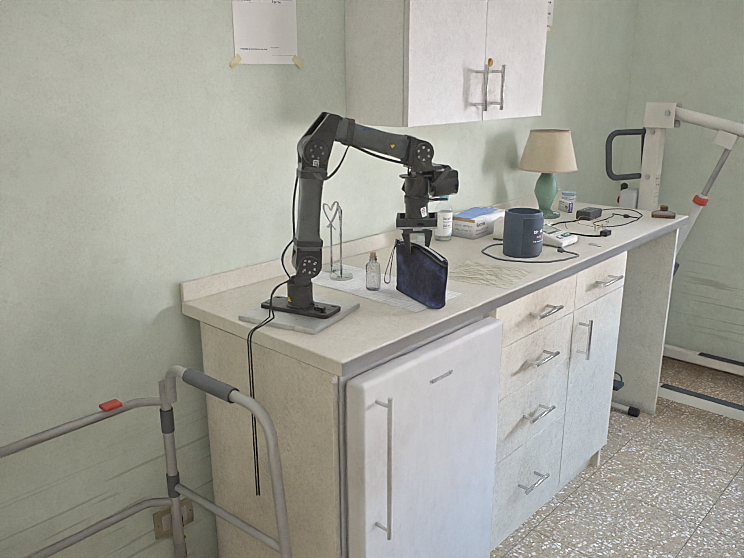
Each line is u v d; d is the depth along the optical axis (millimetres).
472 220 2379
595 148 3345
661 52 3358
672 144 3416
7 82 1361
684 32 3269
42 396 1538
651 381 3021
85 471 1653
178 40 1614
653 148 3097
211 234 1788
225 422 1736
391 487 1468
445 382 1626
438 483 1691
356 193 2162
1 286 1427
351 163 2119
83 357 1592
